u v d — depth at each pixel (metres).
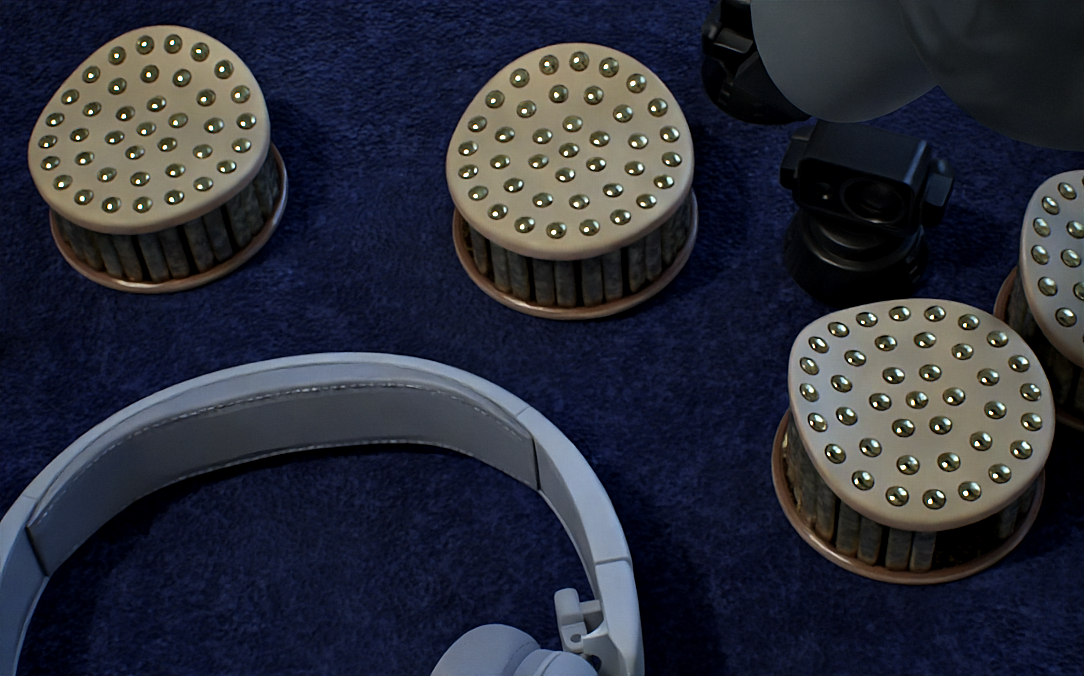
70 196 0.626
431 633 0.564
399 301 0.639
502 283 0.627
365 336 0.632
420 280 0.642
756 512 0.586
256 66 0.703
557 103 0.630
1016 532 0.572
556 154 0.620
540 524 0.585
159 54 0.651
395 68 0.699
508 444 0.571
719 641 0.562
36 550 0.562
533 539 0.582
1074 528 0.576
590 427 0.605
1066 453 0.591
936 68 0.335
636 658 0.508
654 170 0.615
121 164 0.631
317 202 0.665
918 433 0.556
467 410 0.575
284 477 0.601
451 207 0.658
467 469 0.597
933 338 0.574
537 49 0.696
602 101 0.628
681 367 0.617
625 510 0.589
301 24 0.714
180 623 0.575
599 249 0.600
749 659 0.558
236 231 0.642
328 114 0.687
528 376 0.615
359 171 0.672
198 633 0.573
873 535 0.555
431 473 0.599
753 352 0.619
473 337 0.625
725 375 0.615
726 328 0.625
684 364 0.618
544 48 0.634
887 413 0.560
